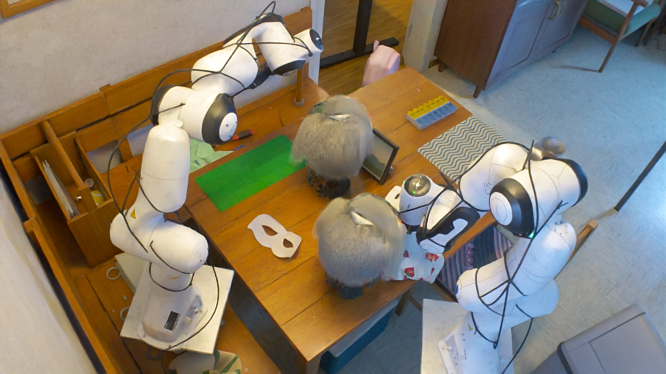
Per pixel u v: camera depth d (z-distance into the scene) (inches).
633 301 97.71
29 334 27.15
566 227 39.44
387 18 155.39
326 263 55.68
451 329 58.87
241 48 50.71
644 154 125.55
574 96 138.29
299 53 58.32
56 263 57.79
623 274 101.77
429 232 51.30
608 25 139.57
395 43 145.07
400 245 54.67
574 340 63.39
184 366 61.47
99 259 74.76
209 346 56.81
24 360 22.20
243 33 52.71
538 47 134.19
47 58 69.06
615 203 114.19
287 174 74.51
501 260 45.89
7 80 67.01
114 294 72.71
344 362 84.64
